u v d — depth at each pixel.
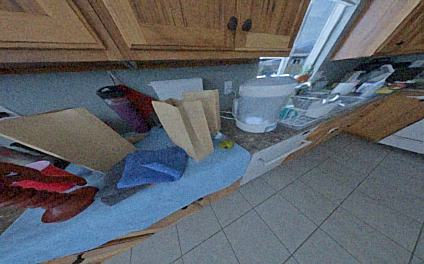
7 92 0.378
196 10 0.263
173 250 0.680
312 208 0.825
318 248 0.640
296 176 1.084
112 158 0.358
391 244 0.632
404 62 1.258
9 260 0.192
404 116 1.151
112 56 0.262
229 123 0.636
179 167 0.299
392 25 0.755
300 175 1.091
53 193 0.222
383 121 1.281
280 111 0.545
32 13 0.181
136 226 0.315
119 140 0.371
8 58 0.205
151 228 0.541
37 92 0.408
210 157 0.376
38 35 0.194
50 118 0.238
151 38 0.258
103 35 0.235
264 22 0.348
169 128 0.312
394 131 1.247
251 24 0.309
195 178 0.315
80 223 0.226
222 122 0.659
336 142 1.519
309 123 0.550
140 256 0.668
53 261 0.304
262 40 0.380
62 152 0.253
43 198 0.210
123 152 0.390
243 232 0.732
